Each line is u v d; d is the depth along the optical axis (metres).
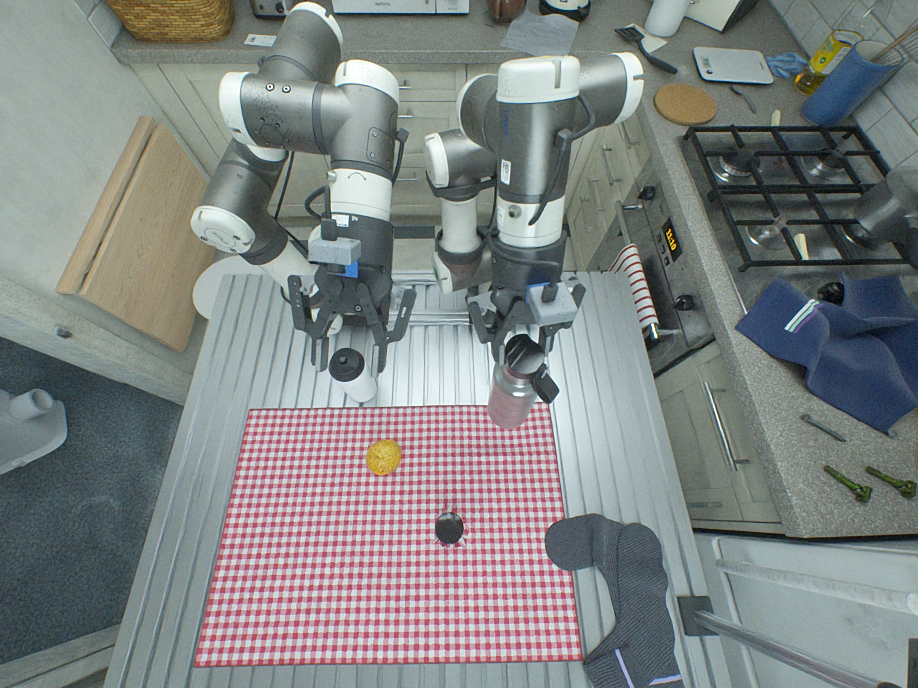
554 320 0.330
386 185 0.370
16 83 0.902
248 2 1.282
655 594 0.695
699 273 0.865
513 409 0.540
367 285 0.385
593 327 0.937
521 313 0.418
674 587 0.708
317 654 0.655
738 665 0.762
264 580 0.699
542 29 1.244
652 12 1.213
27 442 1.447
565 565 0.715
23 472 1.489
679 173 0.974
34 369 1.669
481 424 0.829
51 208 0.976
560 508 0.761
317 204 1.813
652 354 1.096
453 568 0.713
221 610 0.679
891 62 0.950
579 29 1.250
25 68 0.922
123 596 1.324
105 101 1.140
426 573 0.709
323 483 0.772
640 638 0.667
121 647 0.655
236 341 0.903
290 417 0.828
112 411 1.597
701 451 0.929
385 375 0.874
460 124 0.386
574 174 1.690
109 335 1.118
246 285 0.980
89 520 1.422
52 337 0.984
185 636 0.663
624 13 1.298
